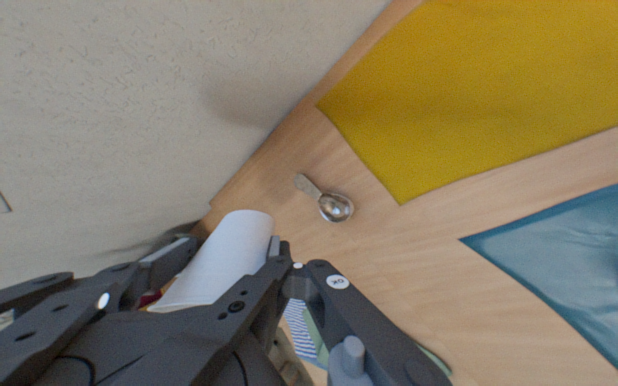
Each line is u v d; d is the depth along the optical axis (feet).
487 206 0.504
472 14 0.471
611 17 0.361
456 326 0.583
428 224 0.591
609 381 0.422
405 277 0.654
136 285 0.229
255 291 0.167
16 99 0.406
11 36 0.326
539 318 0.474
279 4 0.464
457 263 0.560
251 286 0.175
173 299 0.261
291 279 0.239
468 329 0.566
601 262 0.406
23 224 0.775
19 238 0.847
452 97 0.515
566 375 0.460
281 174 0.943
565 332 0.451
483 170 0.497
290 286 0.240
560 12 0.395
